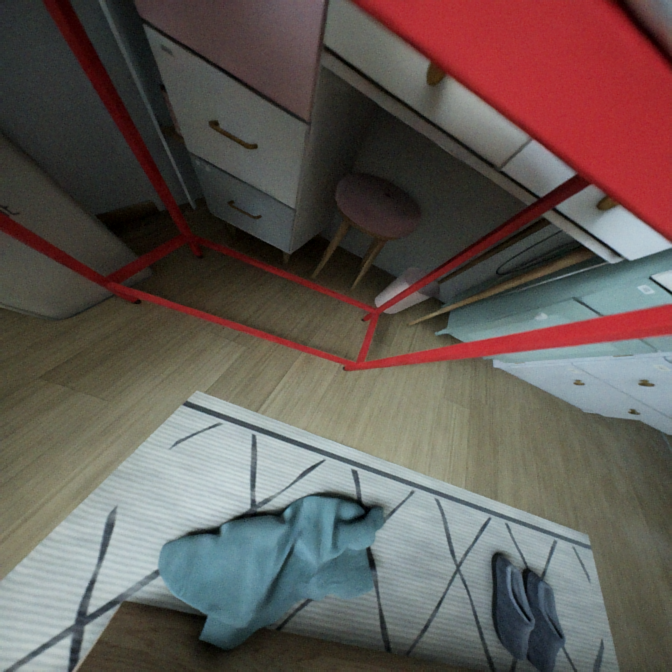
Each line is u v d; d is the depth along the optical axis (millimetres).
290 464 524
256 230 666
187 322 604
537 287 641
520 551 633
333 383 680
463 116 282
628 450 1126
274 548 404
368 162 667
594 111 61
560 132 67
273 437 539
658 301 450
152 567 372
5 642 295
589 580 670
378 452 625
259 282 766
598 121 63
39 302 430
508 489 729
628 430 1228
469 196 651
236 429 518
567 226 363
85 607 330
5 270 358
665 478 1126
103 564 355
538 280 656
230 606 339
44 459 389
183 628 341
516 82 60
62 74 410
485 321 738
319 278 892
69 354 474
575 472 893
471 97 265
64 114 444
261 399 577
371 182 520
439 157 590
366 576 438
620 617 653
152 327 564
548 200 283
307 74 300
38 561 335
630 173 71
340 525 461
